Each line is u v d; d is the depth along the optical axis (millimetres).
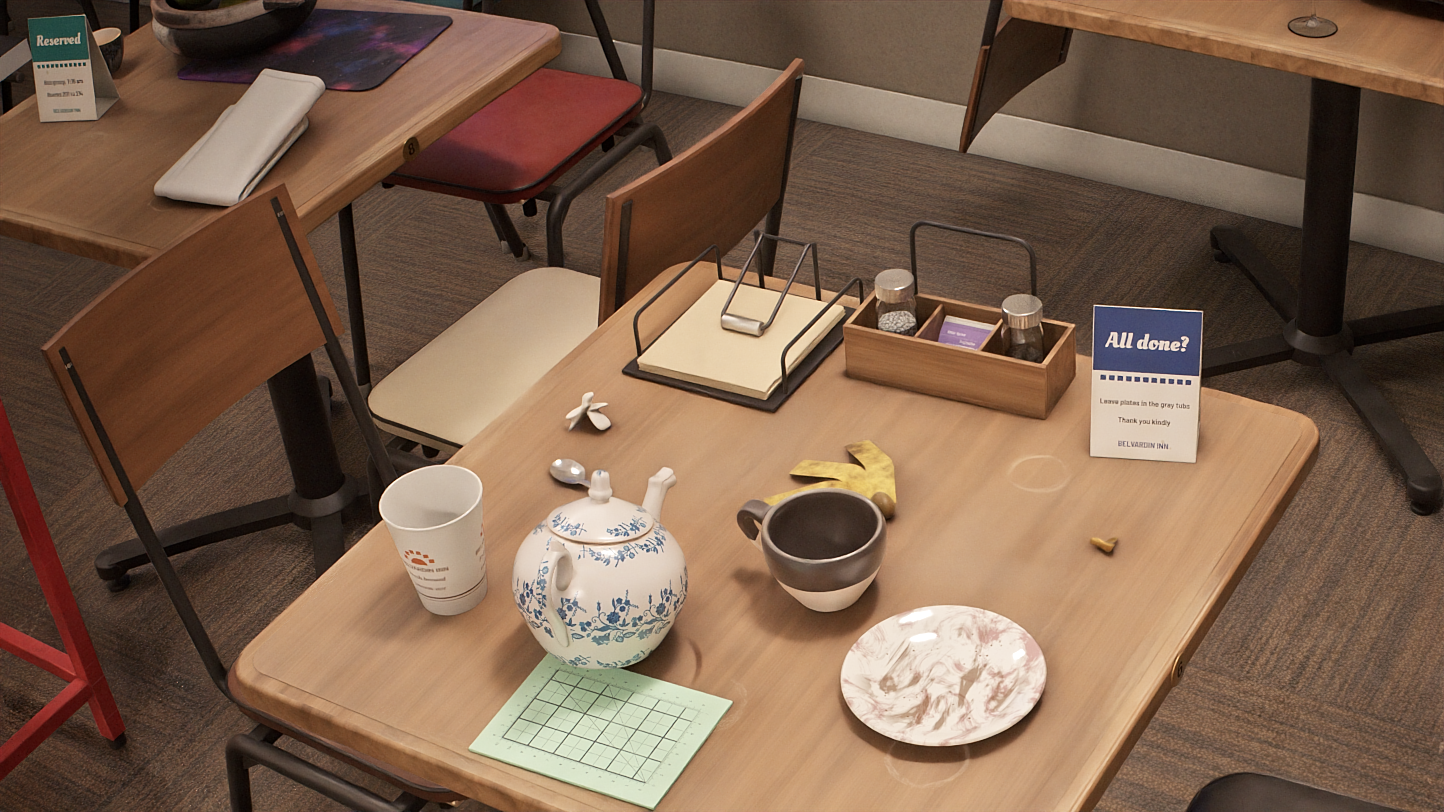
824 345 2091
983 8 3736
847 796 1626
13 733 2792
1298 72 2614
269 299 2218
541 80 3221
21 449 3325
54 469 3276
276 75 2489
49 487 3238
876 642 1740
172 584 2142
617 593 1651
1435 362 3391
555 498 1922
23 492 2461
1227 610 2933
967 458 1952
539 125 3098
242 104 2455
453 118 2562
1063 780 1634
